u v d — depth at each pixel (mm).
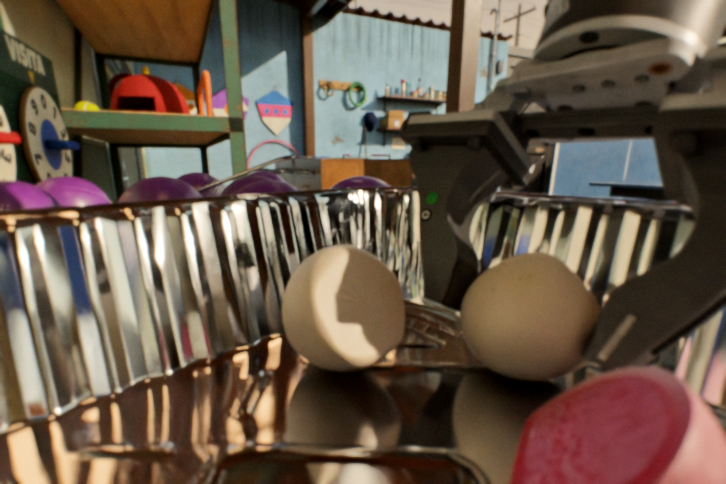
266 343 167
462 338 170
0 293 115
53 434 111
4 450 105
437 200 155
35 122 471
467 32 1945
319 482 94
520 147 155
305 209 192
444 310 198
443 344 164
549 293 116
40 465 100
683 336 105
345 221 209
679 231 134
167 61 1727
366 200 219
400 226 220
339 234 205
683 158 101
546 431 87
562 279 119
